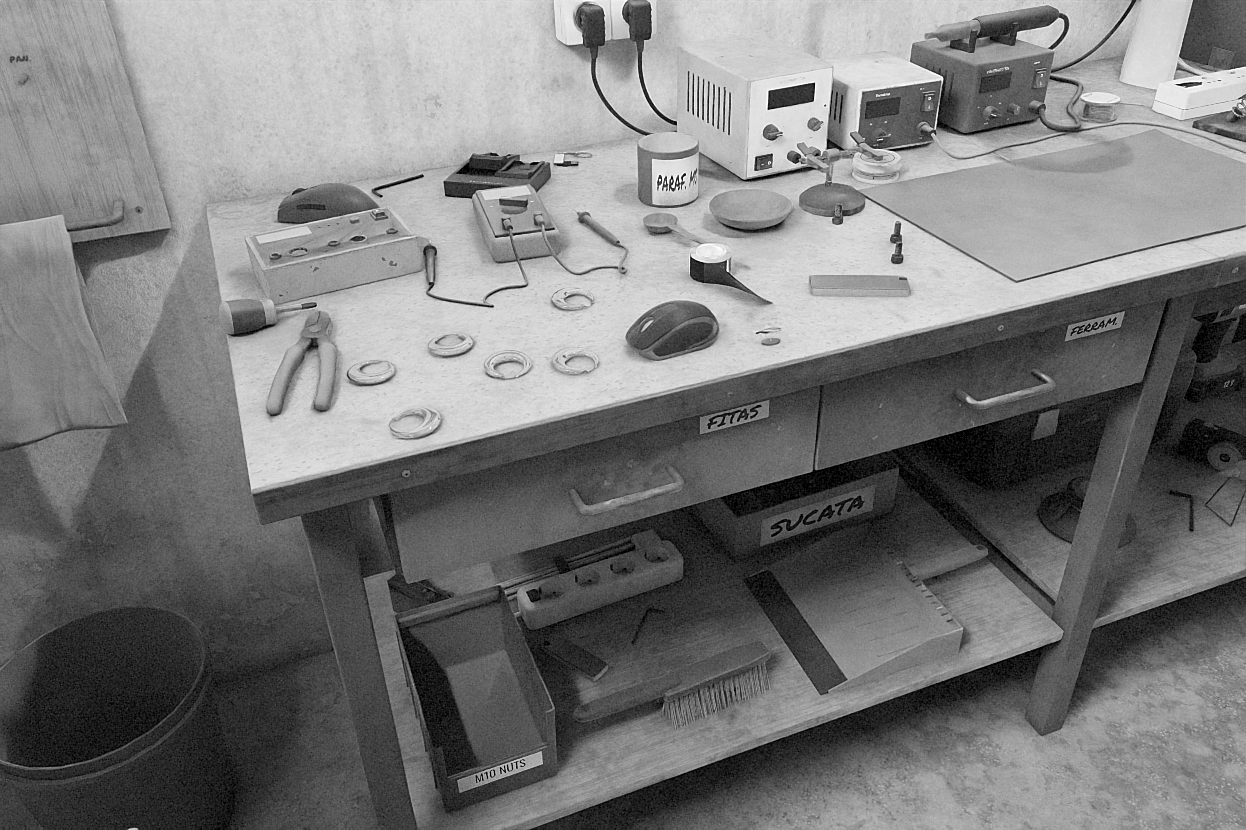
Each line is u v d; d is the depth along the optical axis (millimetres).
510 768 1249
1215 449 1754
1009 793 1509
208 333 1415
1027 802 1496
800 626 1488
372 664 1012
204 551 1588
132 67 1220
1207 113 1476
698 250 1095
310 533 907
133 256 1328
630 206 1277
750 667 1368
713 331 976
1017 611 1510
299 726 1648
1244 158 1338
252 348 1006
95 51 1182
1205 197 1230
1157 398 1260
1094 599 1443
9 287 1219
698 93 1371
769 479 1063
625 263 1141
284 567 1657
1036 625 1486
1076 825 1464
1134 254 1118
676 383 929
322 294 1099
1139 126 1454
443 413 899
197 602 1630
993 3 1610
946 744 1582
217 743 1428
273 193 1351
